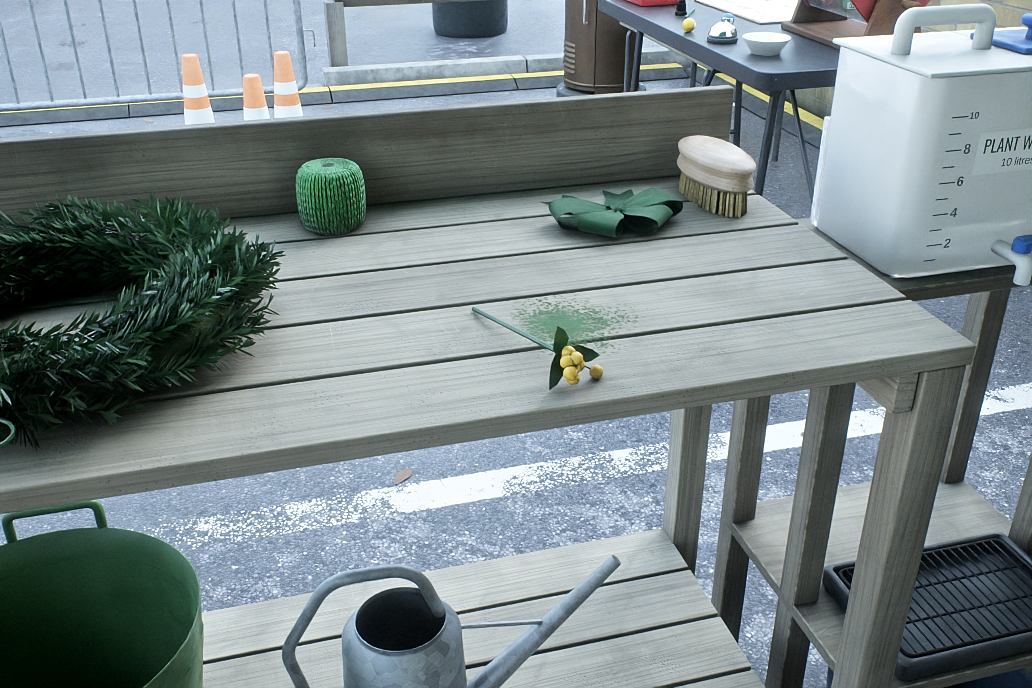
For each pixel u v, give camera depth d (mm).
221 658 1339
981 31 1179
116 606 1235
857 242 1252
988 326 1513
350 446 757
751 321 925
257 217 1166
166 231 948
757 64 2488
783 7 3170
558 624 1180
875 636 1034
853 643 1062
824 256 1060
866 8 2550
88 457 733
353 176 1098
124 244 949
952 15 1154
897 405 900
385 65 5348
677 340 892
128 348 773
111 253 967
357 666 1097
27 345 751
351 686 1122
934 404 905
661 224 1102
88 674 1263
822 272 1023
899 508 955
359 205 1114
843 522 1556
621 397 806
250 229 1133
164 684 1008
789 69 2439
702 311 944
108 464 725
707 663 1326
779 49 2567
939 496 1614
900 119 1138
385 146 1171
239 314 850
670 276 1015
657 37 2975
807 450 1299
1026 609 1376
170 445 747
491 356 868
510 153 1216
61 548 1202
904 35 1151
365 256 1063
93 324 769
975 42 1189
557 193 1237
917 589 1412
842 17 2905
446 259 1055
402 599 1208
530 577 1476
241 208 1158
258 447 744
